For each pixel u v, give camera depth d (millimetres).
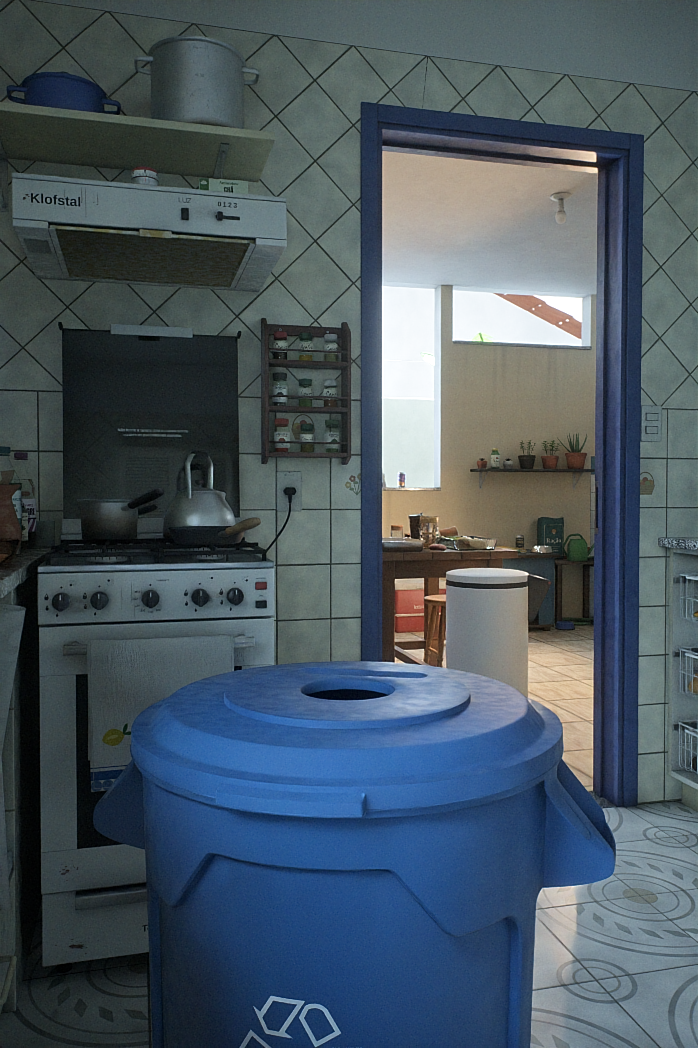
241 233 1948
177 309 2364
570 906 2095
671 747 2758
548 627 6300
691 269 2772
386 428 9399
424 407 9504
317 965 929
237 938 957
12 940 1631
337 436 2436
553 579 6289
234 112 2161
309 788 890
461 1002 967
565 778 1183
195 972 1002
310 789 890
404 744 948
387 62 2496
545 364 6804
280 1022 942
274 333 2396
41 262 2112
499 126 2580
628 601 2738
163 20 2334
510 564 6198
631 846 2451
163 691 1704
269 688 1179
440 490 6584
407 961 936
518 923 1009
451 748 956
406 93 2513
